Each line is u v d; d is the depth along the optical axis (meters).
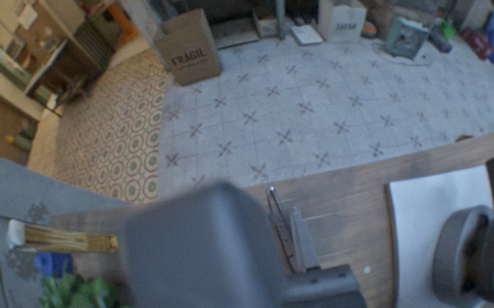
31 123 1.997
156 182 1.232
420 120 1.077
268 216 0.190
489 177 0.107
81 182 1.374
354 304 0.062
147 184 1.239
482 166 0.166
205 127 1.307
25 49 0.871
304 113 1.227
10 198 0.191
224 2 1.521
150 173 1.263
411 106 1.124
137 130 1.417
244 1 1.540
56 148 1.659
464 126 0.979
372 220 0.202
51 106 2.146
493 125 0.883
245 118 1.280
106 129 1.511
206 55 1.231
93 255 0.240
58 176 1.487
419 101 1.125
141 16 0.972
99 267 0.232
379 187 0.213
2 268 0.115
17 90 1.426
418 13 0.939
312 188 0.227
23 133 1.722
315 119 1.202
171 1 0.979
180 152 1.275
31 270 0.205
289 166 1.129
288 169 1.124
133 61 1.821
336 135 1.145
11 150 1.508
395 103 1.152
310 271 0.093
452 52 1.255
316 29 1.519
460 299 0.091
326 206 0.217
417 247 0.166
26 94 1.161
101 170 1.363
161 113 1.426
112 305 0.144
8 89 1.192
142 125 1.424
